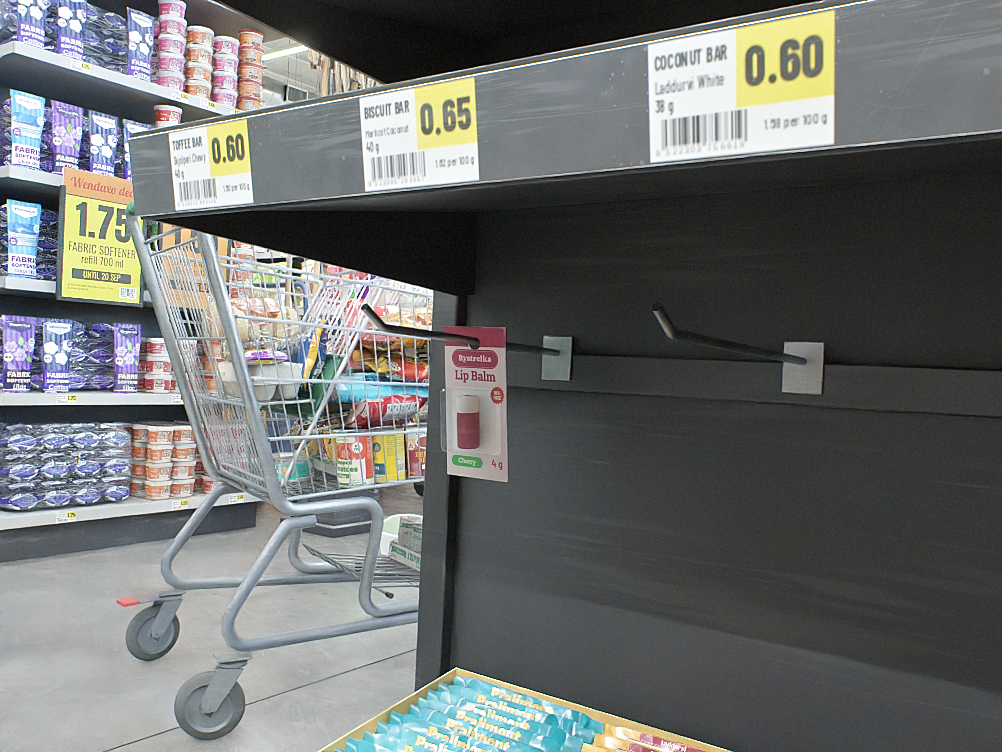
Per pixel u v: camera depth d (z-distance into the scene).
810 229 0.652
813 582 0.646
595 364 0.735
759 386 0.656
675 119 0.348
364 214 0.714
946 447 0.598
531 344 0.791
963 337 0.593
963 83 0.290
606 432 0.746
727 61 0.333
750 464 0.674
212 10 3.540
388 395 1.968
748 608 0.673
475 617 0.820
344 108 0.447
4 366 2.977
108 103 3.486
